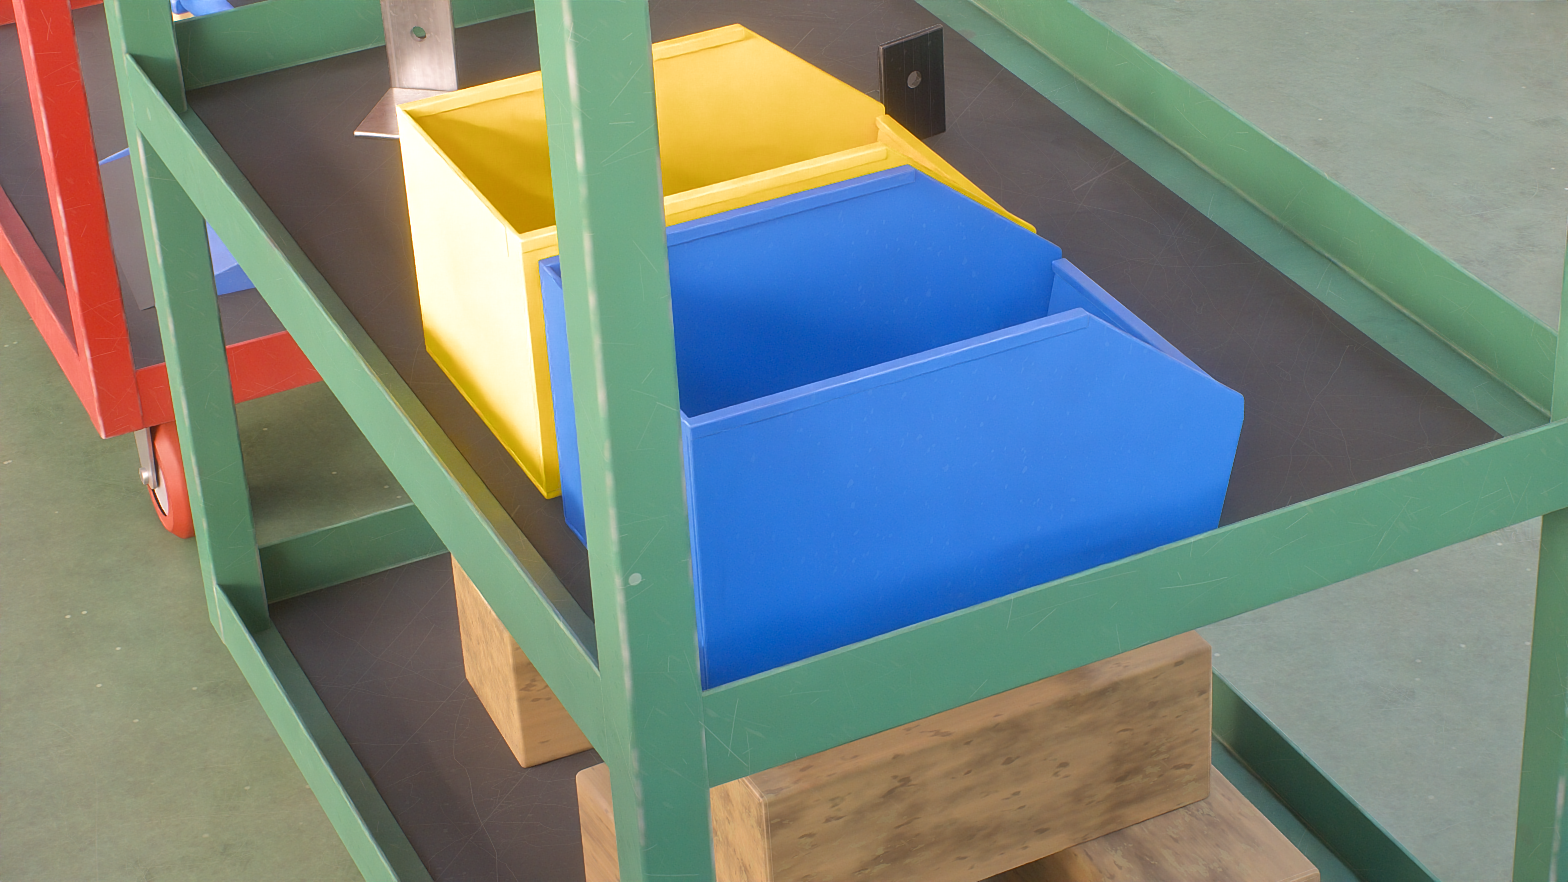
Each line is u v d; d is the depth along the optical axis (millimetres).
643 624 1156
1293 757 1699
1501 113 2716
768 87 1509
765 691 1197
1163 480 1296
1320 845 1688
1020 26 1764
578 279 1090
